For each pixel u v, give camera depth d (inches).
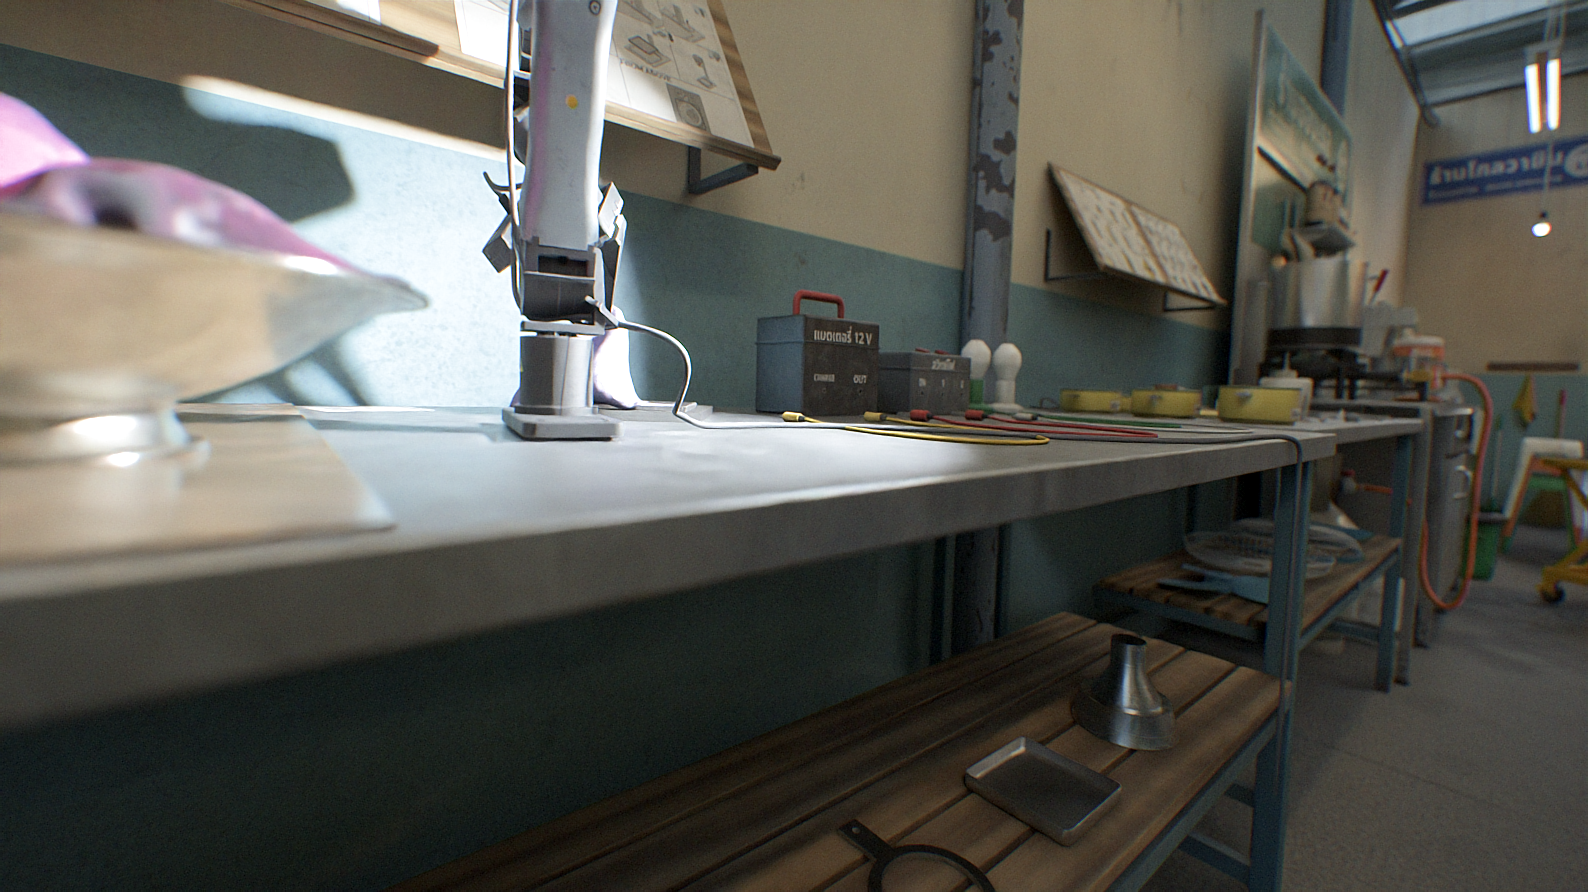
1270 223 112.60
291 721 32.11
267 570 6.89
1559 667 98.22
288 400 31.19
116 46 26.79
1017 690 38.23
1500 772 69.31
